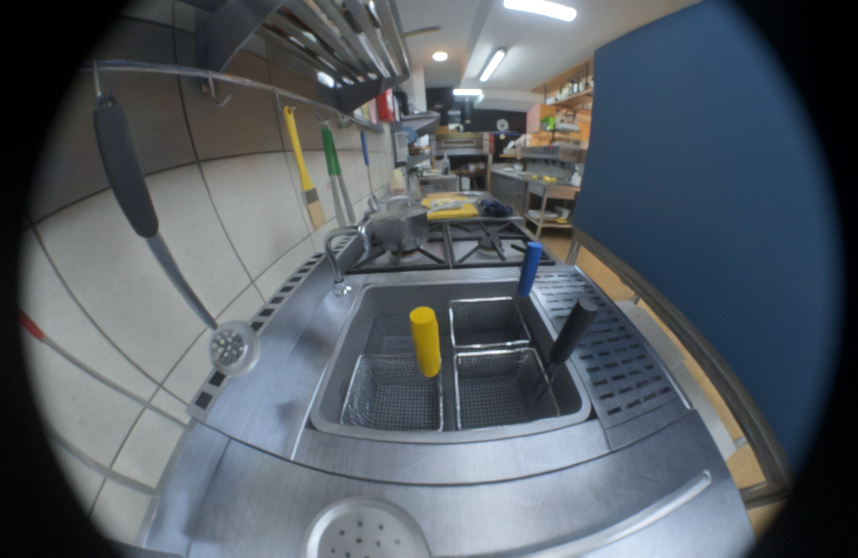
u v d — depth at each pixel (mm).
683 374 612
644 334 731
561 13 680
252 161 231
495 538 93
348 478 143
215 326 126
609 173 573
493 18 997
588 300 168
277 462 143
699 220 257
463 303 450
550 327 293
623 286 1674
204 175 153
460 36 1701
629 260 540
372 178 876
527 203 2760
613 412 179
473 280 418
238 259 228
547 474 133
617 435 142
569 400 216
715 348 213
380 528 105
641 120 350
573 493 110
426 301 447
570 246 958
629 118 394
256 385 196
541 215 2362
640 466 105
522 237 609
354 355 335
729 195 160
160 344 104
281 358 254
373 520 109
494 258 588
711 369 221
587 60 1317
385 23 197
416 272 459
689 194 271
